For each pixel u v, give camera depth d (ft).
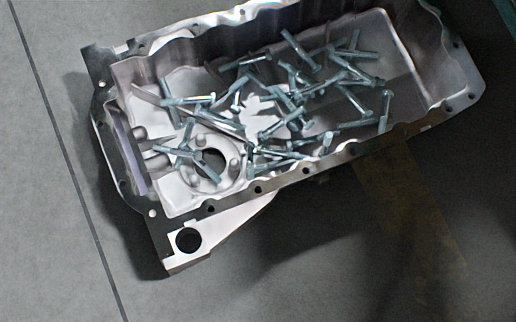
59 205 3.183
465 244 3.058
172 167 3.177
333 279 3.047
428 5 2.978
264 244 3.097
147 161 3.093
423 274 3.035
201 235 2.802
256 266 3.076
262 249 3.093
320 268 3.061
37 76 3.347
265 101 3.166
